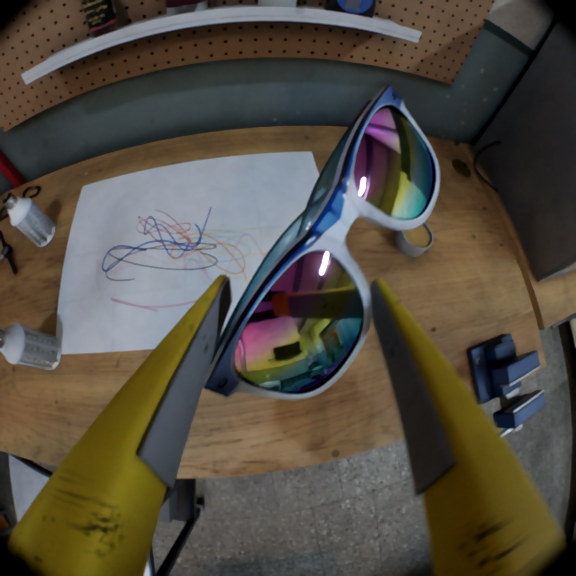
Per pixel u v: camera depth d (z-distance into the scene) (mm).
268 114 511
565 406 1151
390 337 76
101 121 408
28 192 426
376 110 83
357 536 888
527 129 377
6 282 349
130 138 478
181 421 55
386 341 79
